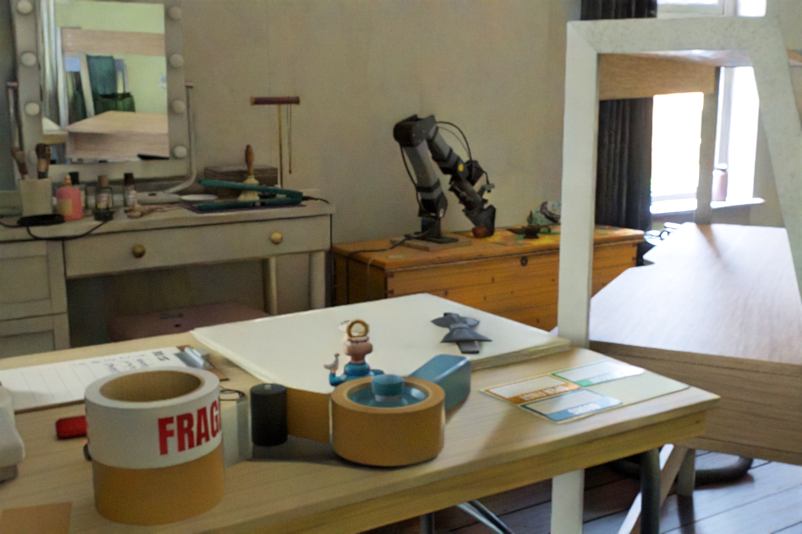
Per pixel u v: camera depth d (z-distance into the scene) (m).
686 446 1.212
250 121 2.818
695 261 1.790
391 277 2.706
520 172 3.396
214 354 1.142
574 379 1.033
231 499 0.741
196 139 2.740
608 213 3.490
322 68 2.912
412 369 1.039
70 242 2.164
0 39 2.420
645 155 3.558
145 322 2.441
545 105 3.404
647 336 1.257
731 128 4.145
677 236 2.087
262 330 1.207
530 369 1.077
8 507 0.728
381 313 1.295
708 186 2.249
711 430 1.195
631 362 1.227
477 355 1.092
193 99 2.714
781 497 2.404
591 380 1.029
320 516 0.754
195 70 2.703
